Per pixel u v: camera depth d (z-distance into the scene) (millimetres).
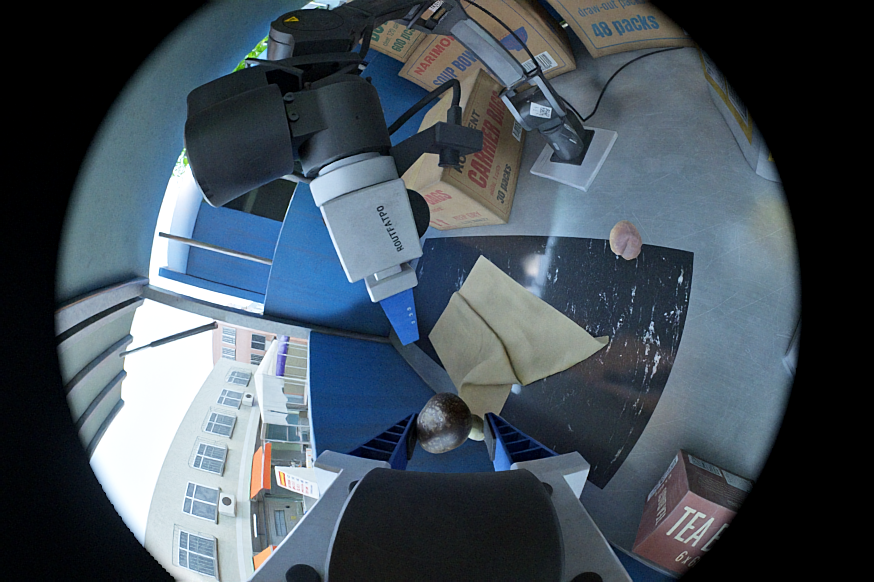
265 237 630
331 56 65
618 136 221
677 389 132
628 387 193
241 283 617
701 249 121
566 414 259
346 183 97
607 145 236
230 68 238
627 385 195
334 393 385
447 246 637
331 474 55
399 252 121
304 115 68
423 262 743
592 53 191
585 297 279
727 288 85
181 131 236
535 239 379
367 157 102
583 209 297
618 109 204
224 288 578
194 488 2508
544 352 320
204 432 5031
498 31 242
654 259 187
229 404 7531
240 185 71
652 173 178
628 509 114
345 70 77
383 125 96
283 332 610
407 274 128
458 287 554
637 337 199
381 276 125
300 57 55
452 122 113
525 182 420
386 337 854
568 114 241
